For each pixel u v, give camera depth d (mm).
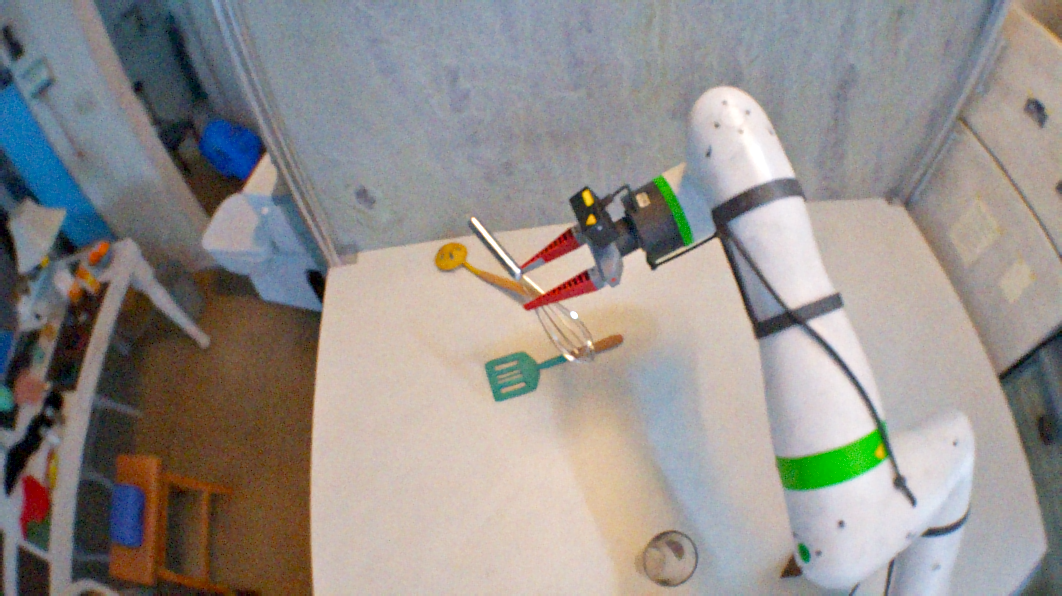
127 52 2166
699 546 722
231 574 1284
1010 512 639
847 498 316
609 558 718
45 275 1156
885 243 1138
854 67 829
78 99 1092
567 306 1014
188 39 2049
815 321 365
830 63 821
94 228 1660
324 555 701
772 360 393
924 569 355
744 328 980
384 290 1037
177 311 1608
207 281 2077
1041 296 753
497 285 1045
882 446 323
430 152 902
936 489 311
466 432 852
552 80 812
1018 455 721
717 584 679
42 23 748
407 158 902
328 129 801
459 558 716
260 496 1484
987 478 708
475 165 952
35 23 724
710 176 440
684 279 1056
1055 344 816
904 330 966
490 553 723
